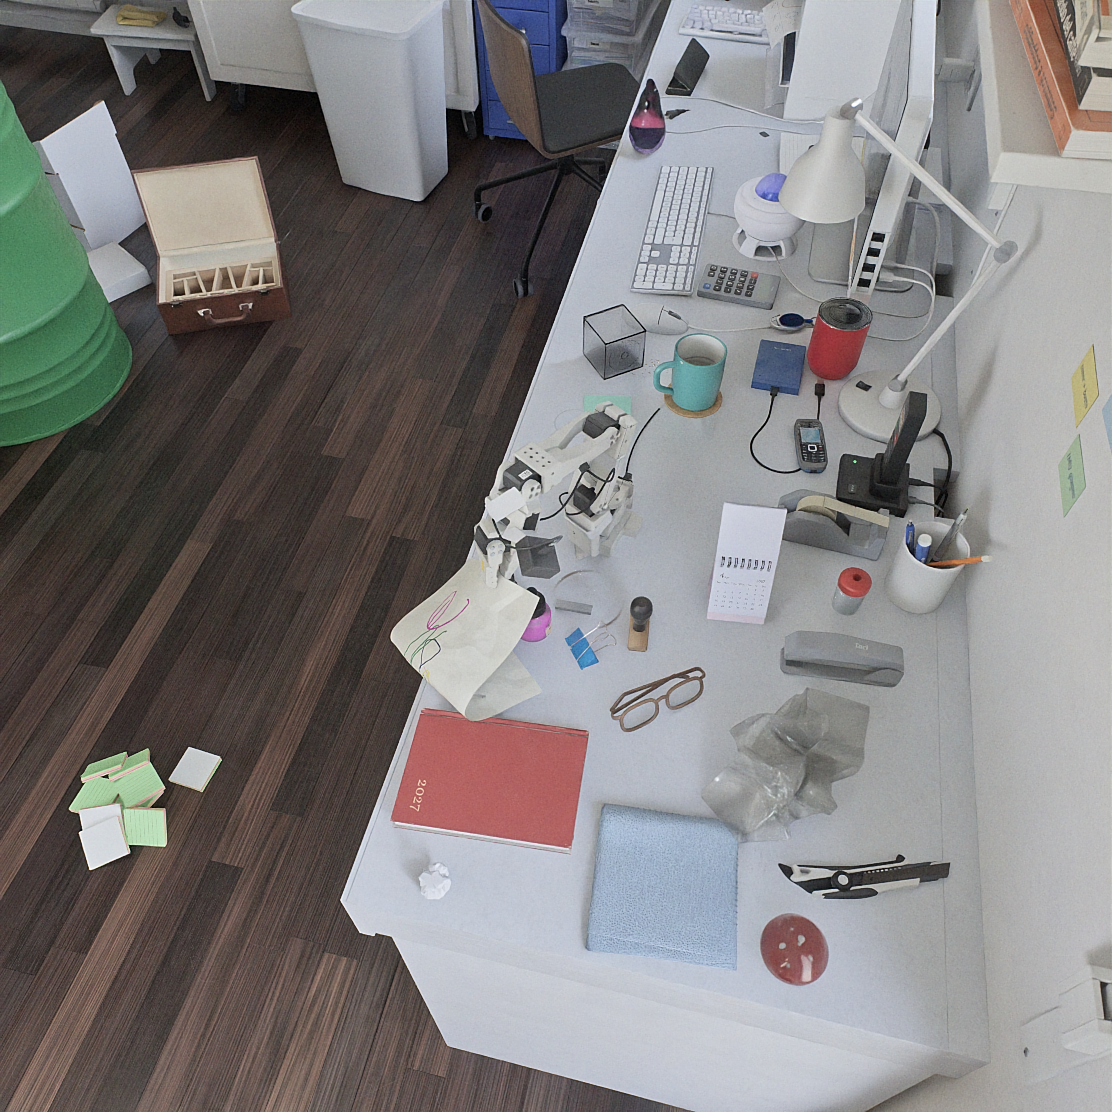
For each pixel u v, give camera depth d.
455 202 3.227
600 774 1.106
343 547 2.292
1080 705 0.860
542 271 2.984
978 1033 0.937
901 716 1.152
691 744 1.130
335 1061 1.602
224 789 1.905
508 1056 1.557
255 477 2.437
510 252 3.047
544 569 1.030
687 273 1.692
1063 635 0.925
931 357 1.566
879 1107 1.253
